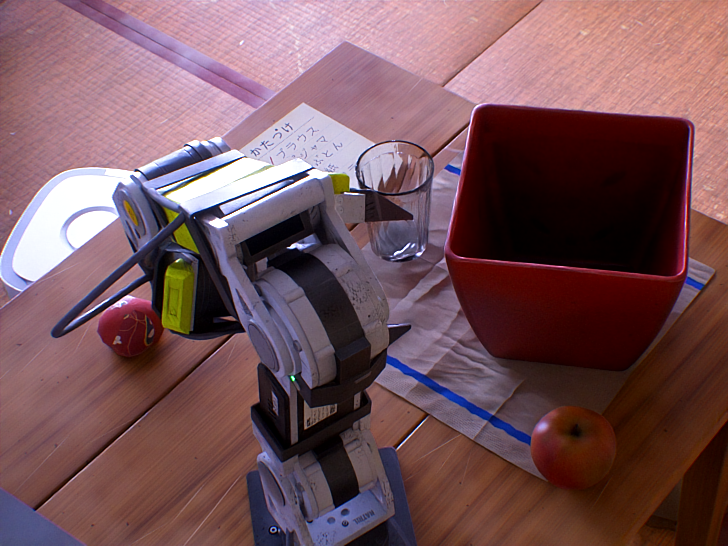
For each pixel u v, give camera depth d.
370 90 1.491
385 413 1.201
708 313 1.255
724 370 1.211
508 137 1.232
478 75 2.568
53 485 1.171
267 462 0.990
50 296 1.315
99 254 1.349
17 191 2.427
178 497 1.155
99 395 1.232
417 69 2.589
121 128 2.524
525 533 1.113
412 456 1.169
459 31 2.658
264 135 1.446
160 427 1.205
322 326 0.813
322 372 0.824
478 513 1.128
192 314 0.993
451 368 1.229
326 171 1.404
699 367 1.215
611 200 1.254
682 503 1.548
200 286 0.995
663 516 1.896
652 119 1.190
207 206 0.829
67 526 1.143
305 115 1.463
